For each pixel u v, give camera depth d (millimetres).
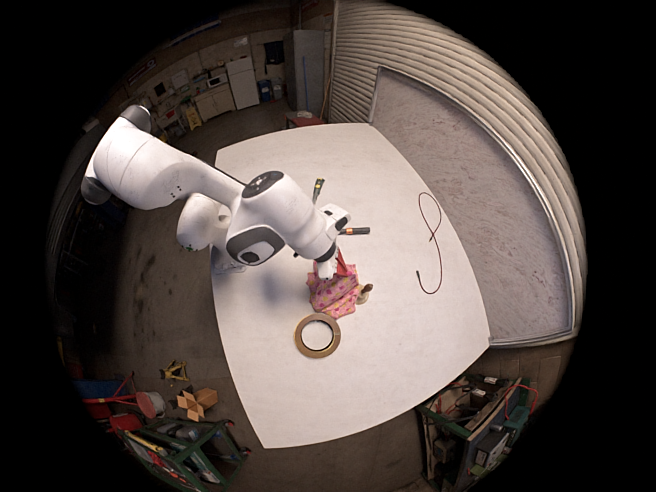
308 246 313
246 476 683
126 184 111
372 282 691
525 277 346
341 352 602
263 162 932
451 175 665
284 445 448
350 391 547
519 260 377
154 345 1165
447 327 617
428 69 383
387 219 792
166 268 1453
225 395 1079
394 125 895
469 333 597
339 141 1011
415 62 408
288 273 702
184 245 360
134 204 143
